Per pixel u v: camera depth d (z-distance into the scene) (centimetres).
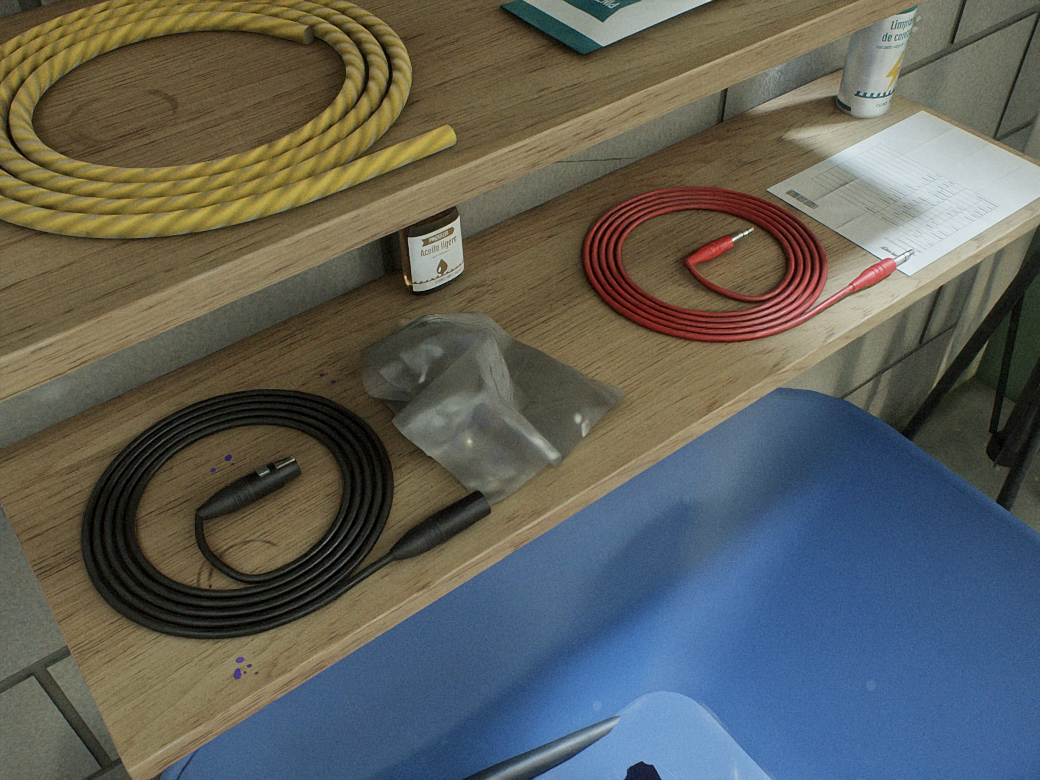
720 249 88.0
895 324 165.3
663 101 51.5
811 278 85.7
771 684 113.3
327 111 47.4
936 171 97.4
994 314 156.6
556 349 80.8
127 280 40.3
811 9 56.2
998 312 155.9
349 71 50.3
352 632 62.8
